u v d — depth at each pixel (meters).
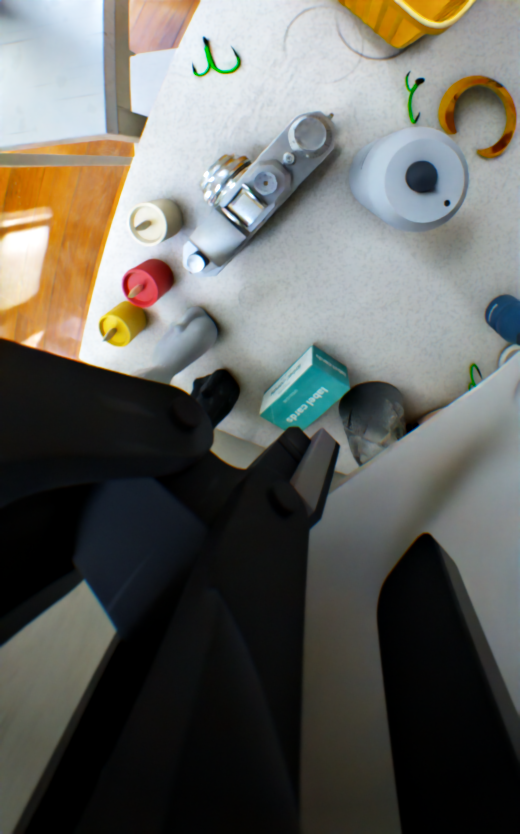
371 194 0.156
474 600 0.063
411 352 0.263
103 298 0.264
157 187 0.242
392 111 0.224
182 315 0.264
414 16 0.138
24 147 0.258
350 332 0.261
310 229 0.244
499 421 0.070
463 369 0.265
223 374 0.260
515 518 0.066
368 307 0.255
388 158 0.147
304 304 0.257
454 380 0.268
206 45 0.215
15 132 0.227
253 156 0.235
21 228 1.173
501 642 0.061
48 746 0.125
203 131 0.232
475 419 0.071
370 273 0.249
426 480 0.066
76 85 0.218
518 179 0.230
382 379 0.269
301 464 0.051
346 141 0.230
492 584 0.064
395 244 0.244
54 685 0.131
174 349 0.213
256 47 0.219
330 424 0.282
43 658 0.133
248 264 0.252
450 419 0.069
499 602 0.063
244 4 0.212
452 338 0.259
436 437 0.067
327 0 0.210
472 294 0.250
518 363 0.071
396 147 0.146
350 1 0.206
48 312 1.250
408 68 0.218
